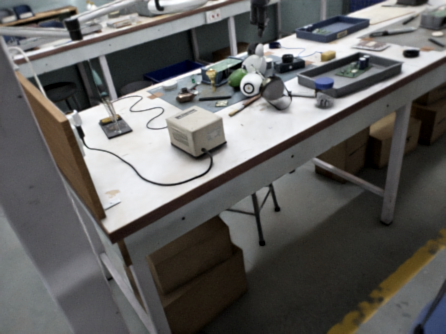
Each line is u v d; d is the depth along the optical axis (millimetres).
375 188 1808
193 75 1605
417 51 1491
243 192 1070
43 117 913
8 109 527
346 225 1870
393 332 1386
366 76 1279
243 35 4186
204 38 3905
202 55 3970
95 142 1218
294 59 1529
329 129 1200
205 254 1364
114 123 1300
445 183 2037
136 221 866
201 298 1418
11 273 1895
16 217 593
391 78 1336
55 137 888
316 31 1917
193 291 1371
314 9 4677
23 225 605
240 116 1238
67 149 807
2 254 2023
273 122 1173
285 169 1144
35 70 2405
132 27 2656
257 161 1036
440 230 1765
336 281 1603
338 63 1462
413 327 1247
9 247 2063
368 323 1428
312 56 1638
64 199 630
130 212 888
